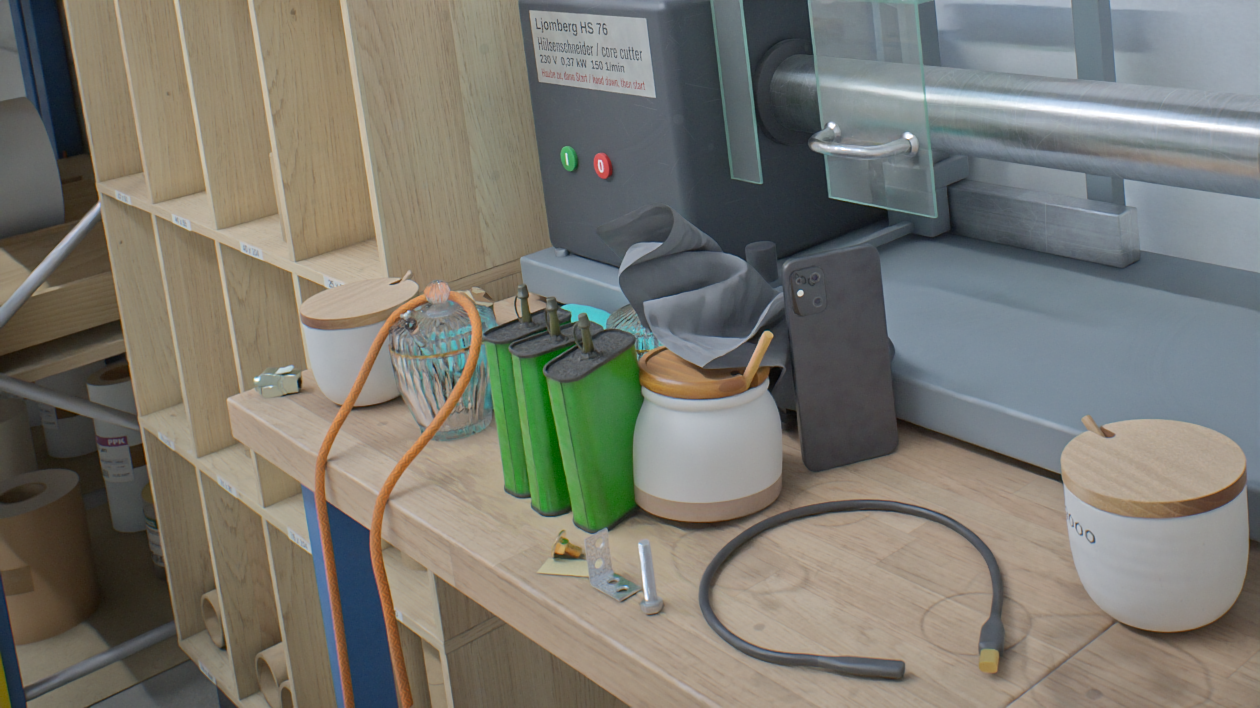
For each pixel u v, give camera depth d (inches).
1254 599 33.82
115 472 120.59
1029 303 48.68
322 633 79.17
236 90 75.05
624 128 54.83
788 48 55.03
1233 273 49.36
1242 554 32.55
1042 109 44.96
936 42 56.31
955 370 43.88
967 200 55.97
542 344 41.75
